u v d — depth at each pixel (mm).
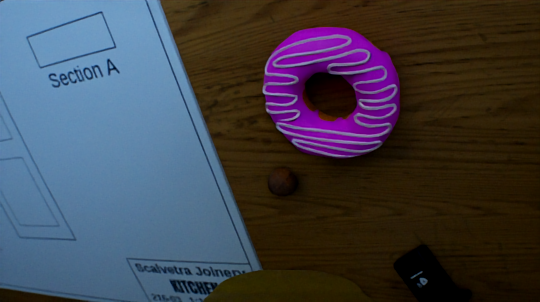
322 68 366
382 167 429
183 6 420
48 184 608
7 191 654
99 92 498
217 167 490
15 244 718
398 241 462
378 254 478
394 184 433
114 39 458
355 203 458
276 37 404
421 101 386
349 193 455
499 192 399
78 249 655
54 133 555
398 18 360
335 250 495
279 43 406
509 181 391
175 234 563
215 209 520
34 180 616
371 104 365
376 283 498
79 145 549
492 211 410
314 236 496
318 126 398
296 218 493
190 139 485
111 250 626
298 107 395
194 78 453
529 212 397
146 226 575
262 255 536
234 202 507
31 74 522
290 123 400
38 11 475
